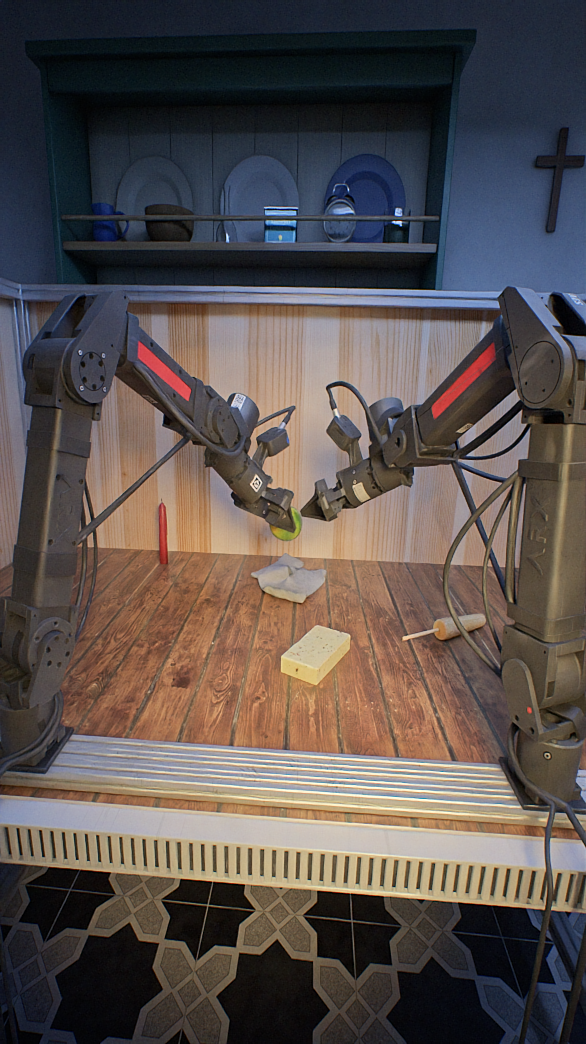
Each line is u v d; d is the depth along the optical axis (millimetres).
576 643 490
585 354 435
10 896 1153
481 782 540
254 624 924
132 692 715
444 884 490
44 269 1690
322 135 1511
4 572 1131
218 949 1256
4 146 1609
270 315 1146
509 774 541
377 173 1509
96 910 1340
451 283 1591
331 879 498
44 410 522
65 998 1149
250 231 1575
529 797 511
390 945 1275
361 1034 1099
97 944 1260
